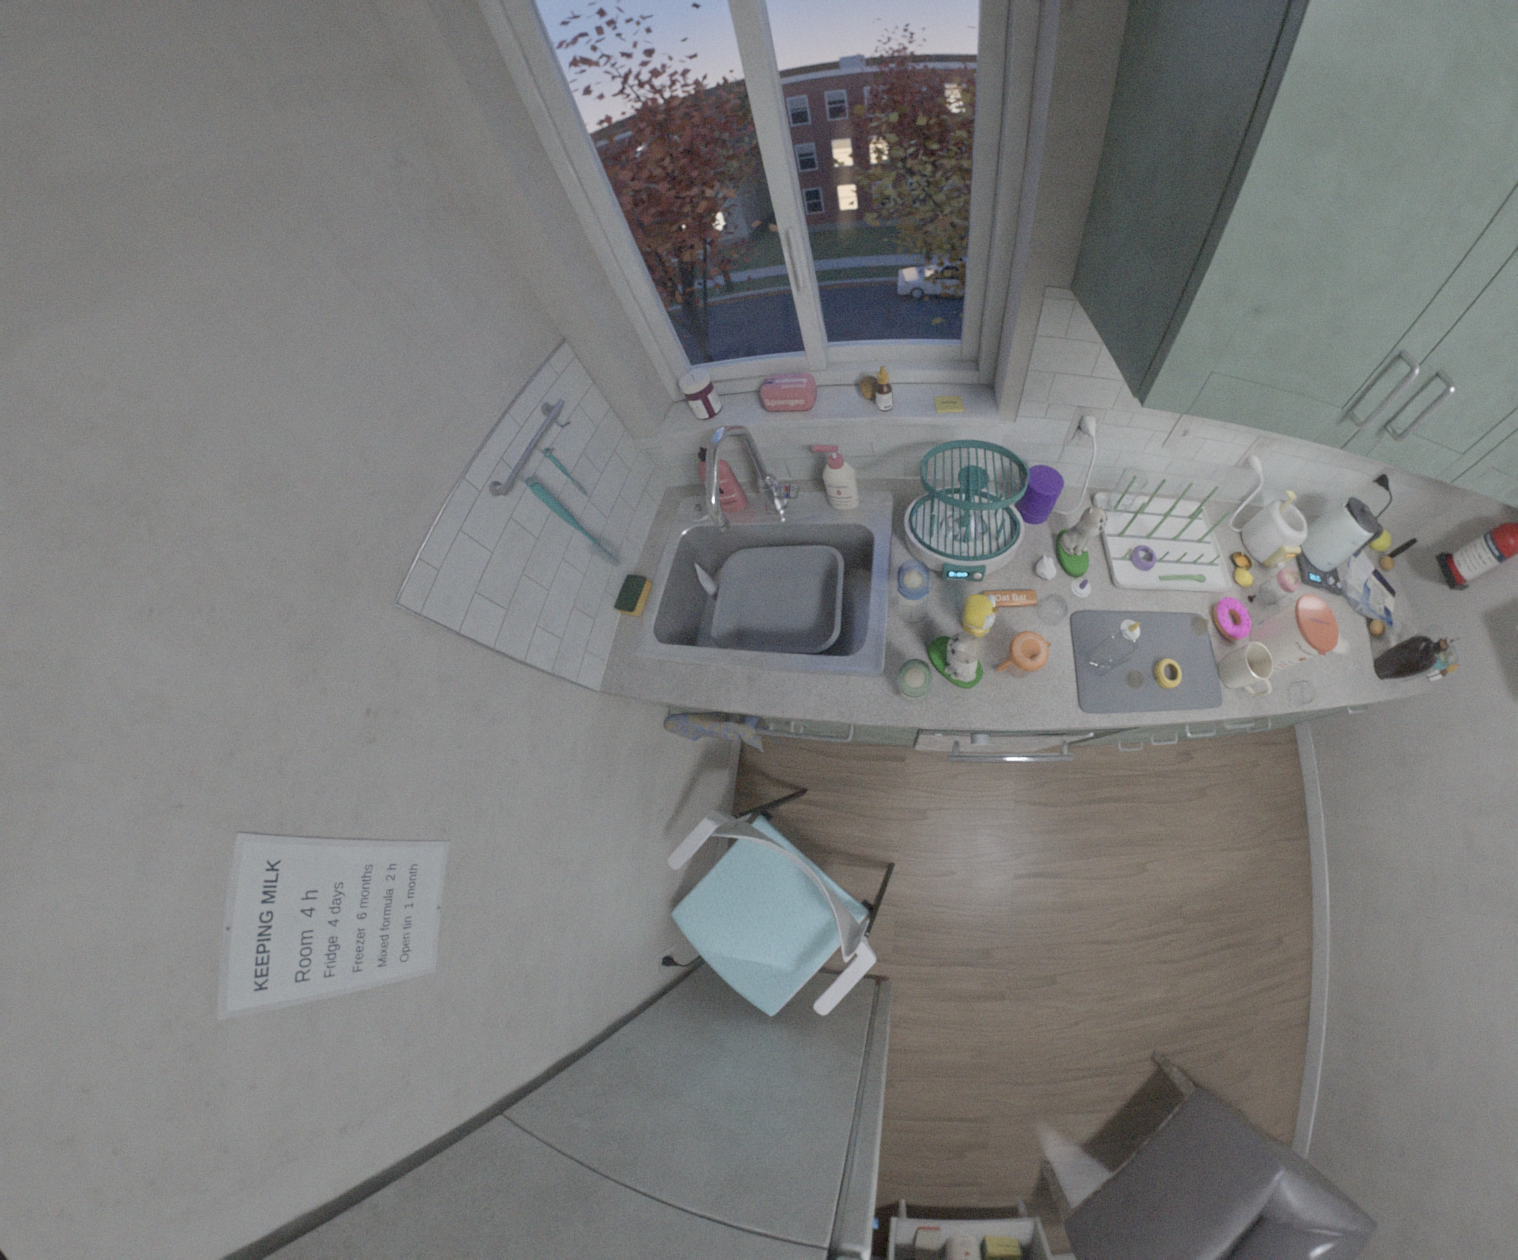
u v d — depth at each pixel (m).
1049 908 1.204
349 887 0.222
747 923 0.924
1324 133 0.094
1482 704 0.482
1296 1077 0.595
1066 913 1.185
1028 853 1.311
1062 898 1.214
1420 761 0.675
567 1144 0.256
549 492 0.641
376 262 0.231
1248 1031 0.781
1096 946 1.106
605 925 0.704
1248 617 0.696
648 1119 0.372
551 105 0.291
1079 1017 0.982
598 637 0.804
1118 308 0.378
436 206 0.276
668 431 0.844
